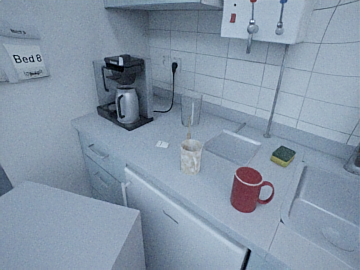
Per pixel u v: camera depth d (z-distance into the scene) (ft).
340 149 2.641
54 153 3.394
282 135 3.101
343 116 2.535
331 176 2.391
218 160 2.560
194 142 2.369
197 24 3.464
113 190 3.420
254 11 2.198
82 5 3.060
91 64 3.472
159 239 2.696
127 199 3.159
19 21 2.571
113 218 1.944
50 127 3.219
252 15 2.090
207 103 3.823
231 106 3.552
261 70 3.024
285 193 2.090
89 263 1.564
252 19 2.115
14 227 1.832
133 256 2.004
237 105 3.471
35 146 3.111
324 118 2.676
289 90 2.858
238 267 1.836
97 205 2.073
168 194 2.302
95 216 1.955
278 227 1.732
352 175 2.375
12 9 2.520
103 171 3.434
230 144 2.893
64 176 3.667
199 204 1.936
